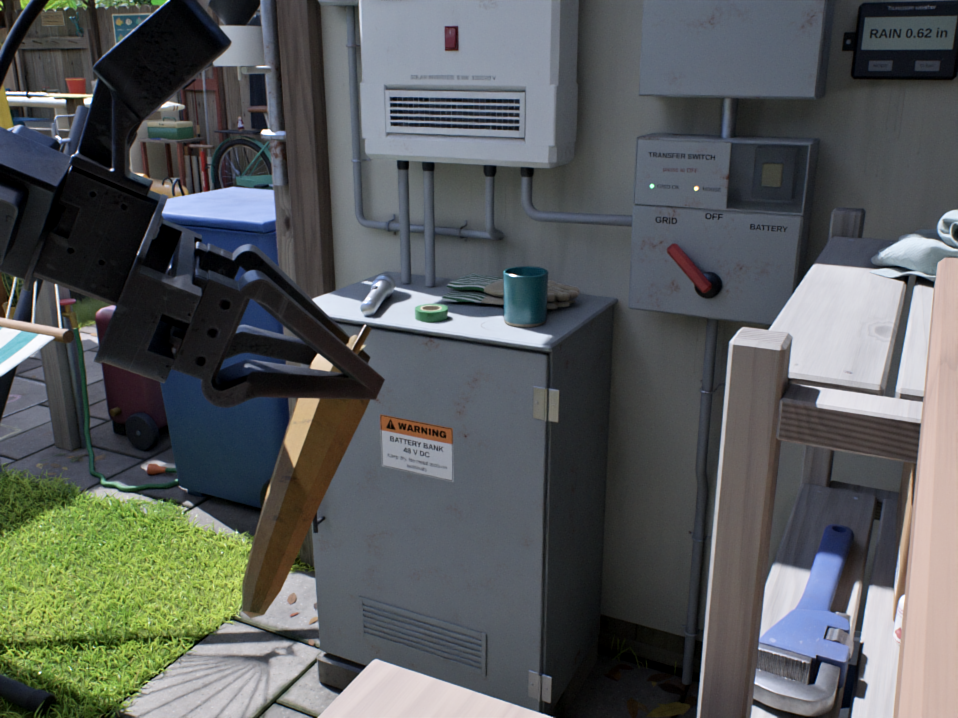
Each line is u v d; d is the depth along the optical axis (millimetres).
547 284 1639
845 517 1113
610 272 1838
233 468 2747
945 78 1461
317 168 2030
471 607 1792
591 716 1937
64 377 3170
